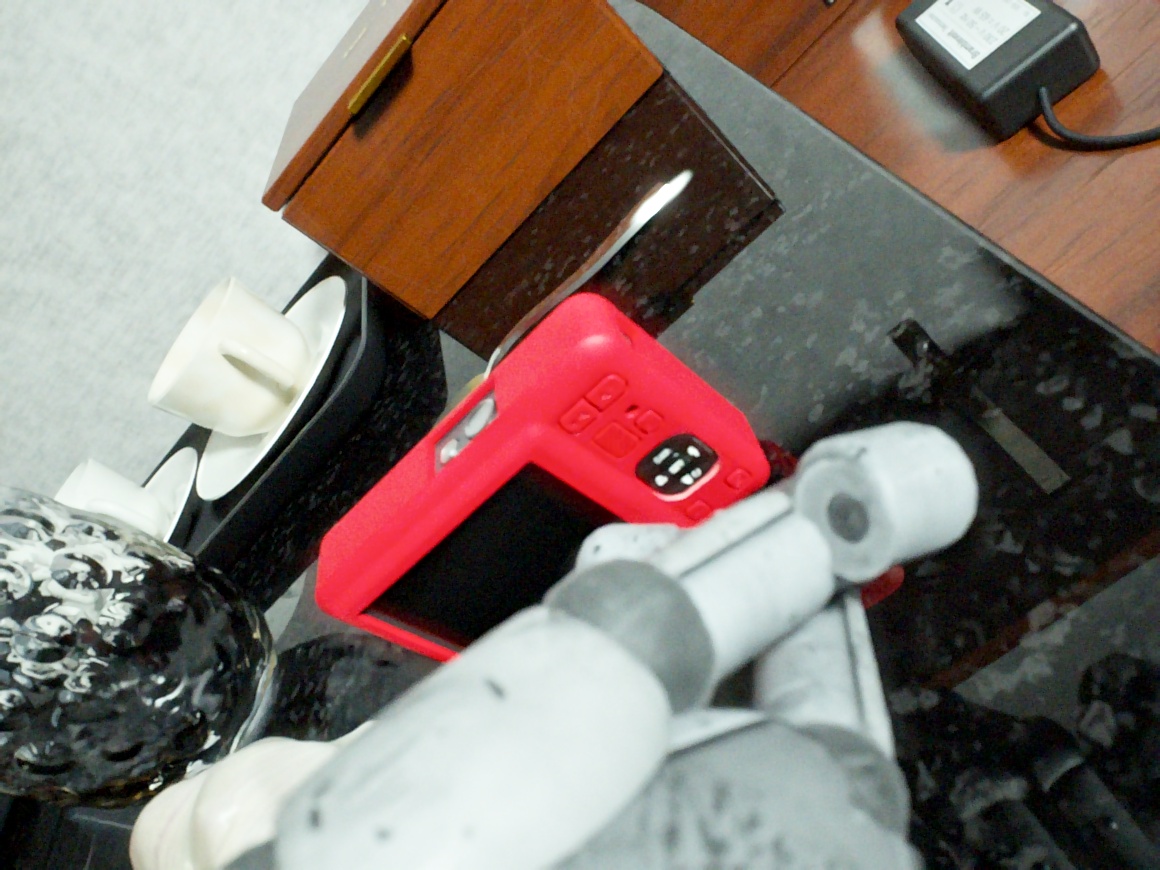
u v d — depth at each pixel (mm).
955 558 145
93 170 497
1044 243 298
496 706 66
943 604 143
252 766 200
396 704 71
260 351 418
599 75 335
